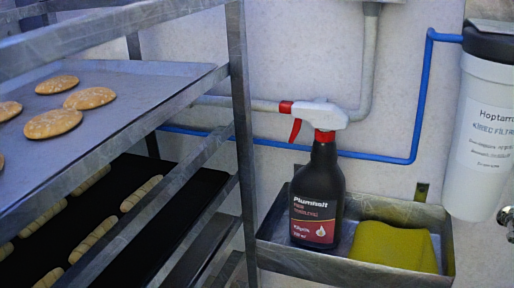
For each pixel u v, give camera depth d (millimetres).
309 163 605
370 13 499
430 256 587
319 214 613
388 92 582
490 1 454
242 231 862
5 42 209
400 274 511
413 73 552
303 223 636
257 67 655
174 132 767
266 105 638
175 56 711
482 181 460
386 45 550
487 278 660
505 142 424
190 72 590
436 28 507
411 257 585
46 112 486
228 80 690
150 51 729
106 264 361
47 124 409
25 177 328
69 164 314
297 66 625
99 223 580
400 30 531
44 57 237
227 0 491
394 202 664
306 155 698
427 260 580
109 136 360
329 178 585
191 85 486
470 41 410
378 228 642
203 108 742
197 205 617
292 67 629
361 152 650
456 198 499
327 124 555
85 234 555
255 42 634
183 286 582
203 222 566
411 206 653
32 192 283
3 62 207
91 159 329
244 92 591
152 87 549
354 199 696
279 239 689
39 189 275
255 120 707
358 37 562
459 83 529
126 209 592
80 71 675
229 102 665
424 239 618
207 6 443
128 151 892
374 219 698
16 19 616
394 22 529
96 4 623
